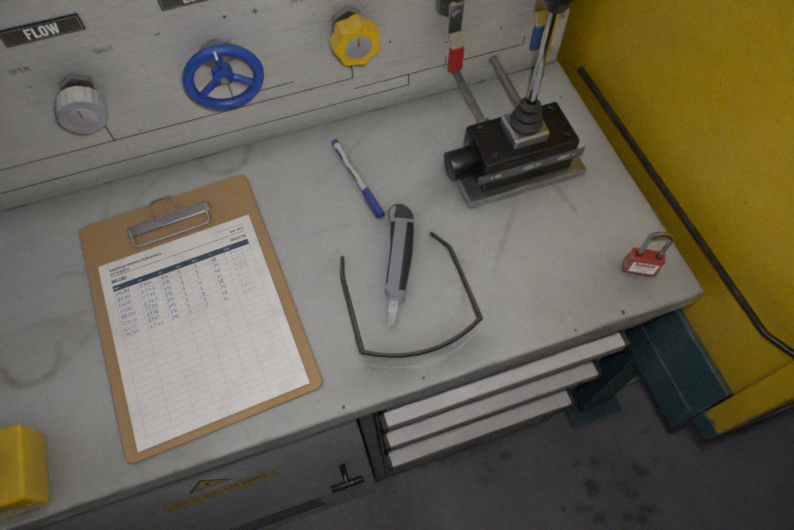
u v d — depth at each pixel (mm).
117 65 689
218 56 663
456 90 908
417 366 711
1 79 657
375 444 1090
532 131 749
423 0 751
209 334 730
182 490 837
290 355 716
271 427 681
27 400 700
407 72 848
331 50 771
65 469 664
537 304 745
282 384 700
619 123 831
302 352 718
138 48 679
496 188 807
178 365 713
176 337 729
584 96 956
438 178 835
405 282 742
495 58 875
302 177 839
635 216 801
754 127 642
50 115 716
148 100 744
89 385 707
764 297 703
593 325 731
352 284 762
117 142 785
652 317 769
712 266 777
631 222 797
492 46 859
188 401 693
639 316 743
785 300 673
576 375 1036
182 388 700
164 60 703
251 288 757
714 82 678
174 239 793
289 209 815
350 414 693
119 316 743
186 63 716
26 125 717
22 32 618
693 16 679
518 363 745
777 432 1549
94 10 625
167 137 805
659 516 1462
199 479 816
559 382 1031
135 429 679
